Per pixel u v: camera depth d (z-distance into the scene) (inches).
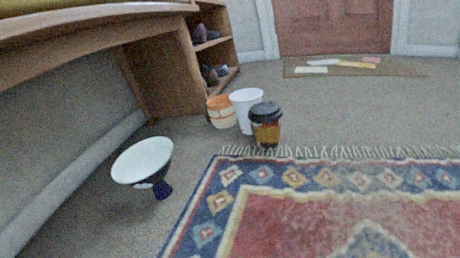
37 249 11.11
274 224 10.12
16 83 5.10
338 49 40.22
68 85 17.47
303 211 10.26
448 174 7.80
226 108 20.04
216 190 13.67
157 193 13.83
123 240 11.39
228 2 42.65
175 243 10.46
